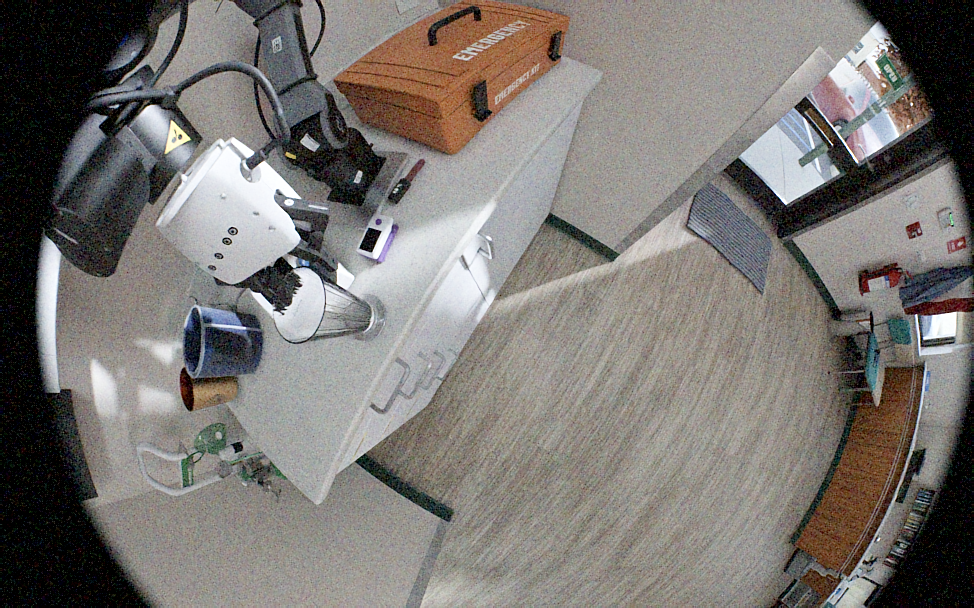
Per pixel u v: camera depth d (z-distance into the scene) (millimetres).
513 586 1007
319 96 186
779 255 1272
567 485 1110
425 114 284
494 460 1130
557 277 1241
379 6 255
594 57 382
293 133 200
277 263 272
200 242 96
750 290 1236
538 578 1017
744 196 1326
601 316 1217
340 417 316
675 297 1229
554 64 391
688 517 1055
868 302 762
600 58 377
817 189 802
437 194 357
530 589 1002
